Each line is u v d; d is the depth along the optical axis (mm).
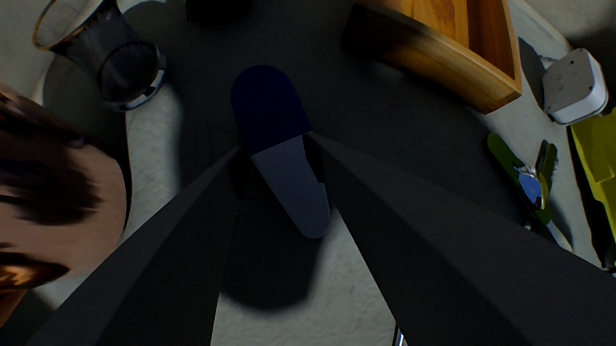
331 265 160
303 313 152
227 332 143
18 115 59
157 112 166
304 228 149
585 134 200
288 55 186
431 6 205
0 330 100
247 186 164
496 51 178
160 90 169
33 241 64
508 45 161
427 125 188
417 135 185
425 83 196
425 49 157
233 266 153
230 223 63
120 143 158
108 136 158
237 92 128
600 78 140
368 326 154
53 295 126
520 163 181
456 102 196
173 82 172
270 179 139
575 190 203
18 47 118
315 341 148
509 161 181
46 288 126
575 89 165
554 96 197
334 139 176
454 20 206
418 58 169
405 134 184
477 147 190
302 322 150
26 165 61
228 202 66
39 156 69
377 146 179
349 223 53
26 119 64
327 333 150
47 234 72
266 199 164
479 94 173
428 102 192
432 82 187
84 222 99
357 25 161
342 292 157
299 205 145
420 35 147
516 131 201
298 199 144
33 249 64
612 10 157
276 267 156
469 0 220
